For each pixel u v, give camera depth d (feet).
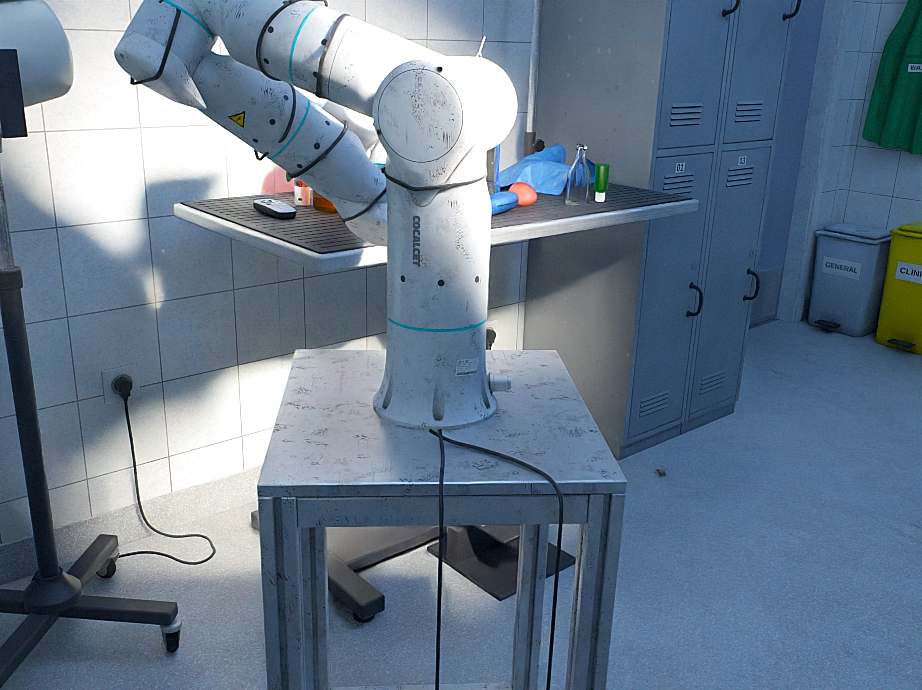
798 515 7.978
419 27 7.730
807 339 12.821
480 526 6.733
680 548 7.398
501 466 3.224
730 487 8.447
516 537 6.612
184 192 6.754
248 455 7.776
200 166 6.781
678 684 5.823
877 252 12.489
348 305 8.040
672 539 7.529
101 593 6.580
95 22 6.026
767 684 5.848
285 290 7.567
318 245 5.197
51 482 6.692
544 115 8.782
